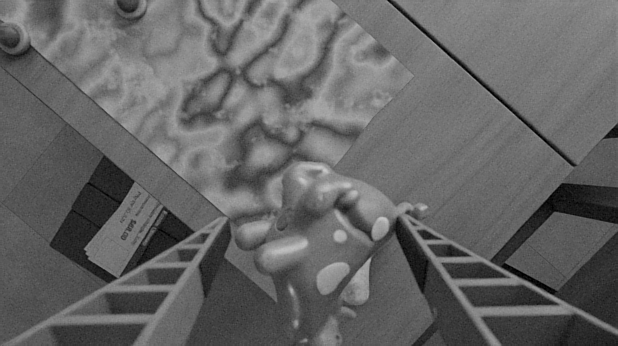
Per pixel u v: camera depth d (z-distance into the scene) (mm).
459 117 346
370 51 343
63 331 81
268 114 348
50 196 1117
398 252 355
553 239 1103
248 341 1135
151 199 654
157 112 350
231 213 354
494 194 350
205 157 351
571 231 1101
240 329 1133
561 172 348
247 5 342
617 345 75
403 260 355
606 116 344
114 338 83
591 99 343
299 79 345
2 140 1109
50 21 346
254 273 359
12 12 346
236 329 1134
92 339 83
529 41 341
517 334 85
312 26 342
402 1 340
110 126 352
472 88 344
